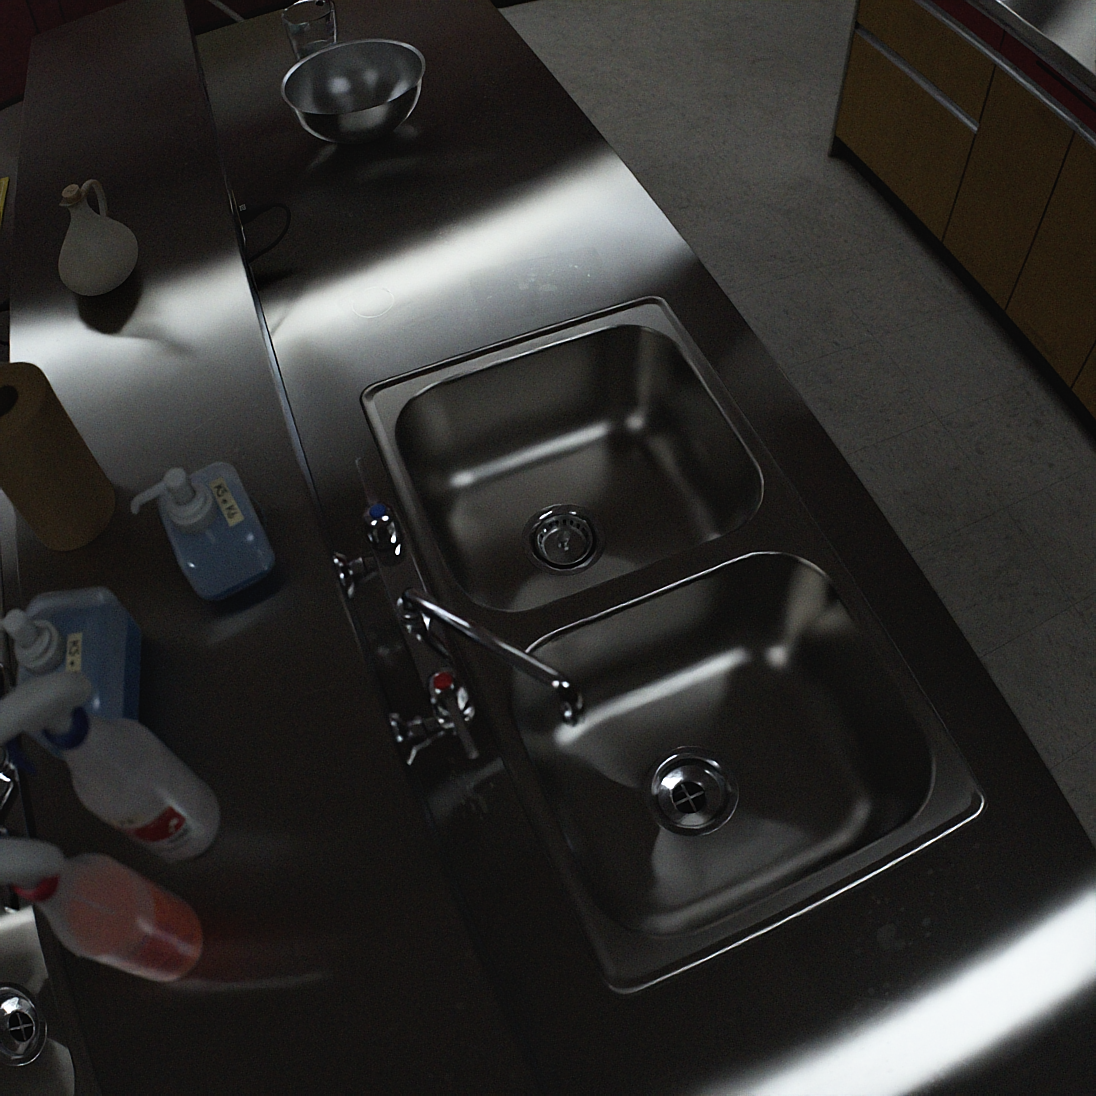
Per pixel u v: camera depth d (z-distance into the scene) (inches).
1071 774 74.58
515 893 36.51
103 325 46.34
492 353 52.51
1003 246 96.02
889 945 35.00
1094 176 79.51
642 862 44.35
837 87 131.97
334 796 32.95
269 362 44.64
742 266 108.85
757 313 104.56
